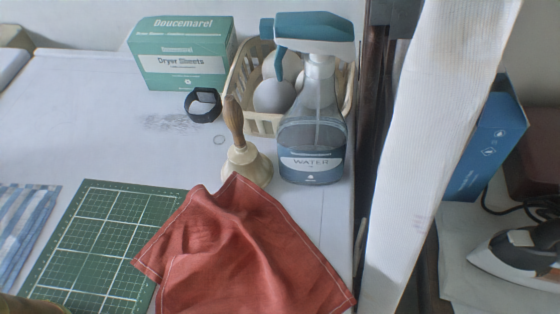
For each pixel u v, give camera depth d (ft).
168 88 2.258
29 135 2.123
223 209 1.641
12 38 2.962
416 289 4.533
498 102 1.879
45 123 2.174
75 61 2.523
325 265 1.554
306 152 1.571
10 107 2.281
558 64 2.496
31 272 1.611
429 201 1.032
